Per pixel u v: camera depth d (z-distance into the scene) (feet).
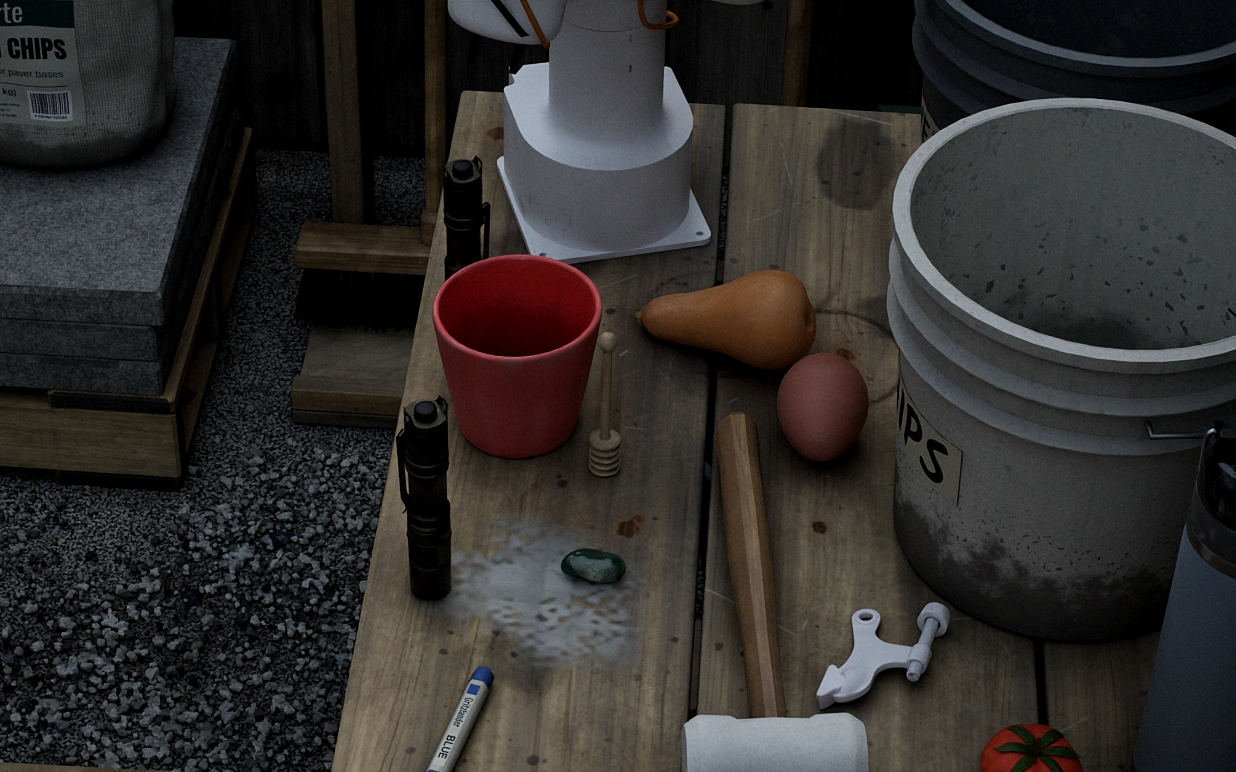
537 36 5.632
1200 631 4.756
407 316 10.126
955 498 5.312
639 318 6.119
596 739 5.221
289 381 10.067
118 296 9.141
